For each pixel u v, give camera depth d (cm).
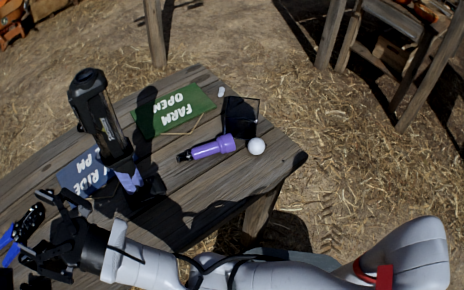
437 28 132.1
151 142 67.1
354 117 186.6
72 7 308.8
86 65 208.6
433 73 133.5
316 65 216.8
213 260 38.0
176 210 56.8
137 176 49.6
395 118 191.2
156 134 67.6
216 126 71.5
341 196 147.4
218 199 59.2
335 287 28.1
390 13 143.9
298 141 169.1
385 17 149.1
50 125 164.6
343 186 151.5
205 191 60.1
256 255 37.5
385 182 154.6
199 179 61.8
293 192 147.5
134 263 32.6
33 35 261.3
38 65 212.9
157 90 78.8
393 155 168.2
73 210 53.8
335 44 249.7
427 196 149.5
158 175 61.6
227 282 38.0
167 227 54.3
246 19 265.7
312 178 153.6
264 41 238.5
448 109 211.0
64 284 42.9
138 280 32.6
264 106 185.4
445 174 161.5
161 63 203.9
